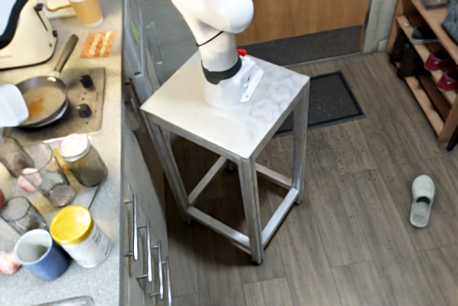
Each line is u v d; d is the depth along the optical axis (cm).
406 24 234.8
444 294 173.7
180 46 240.3
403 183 206.5
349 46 259.0
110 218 102.9
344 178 211.3
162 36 233.5
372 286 178.3
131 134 148.9
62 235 86.6
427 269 180.4
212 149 134.5
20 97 85.6
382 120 231.1
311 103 242.5
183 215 197.7
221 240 197.4
